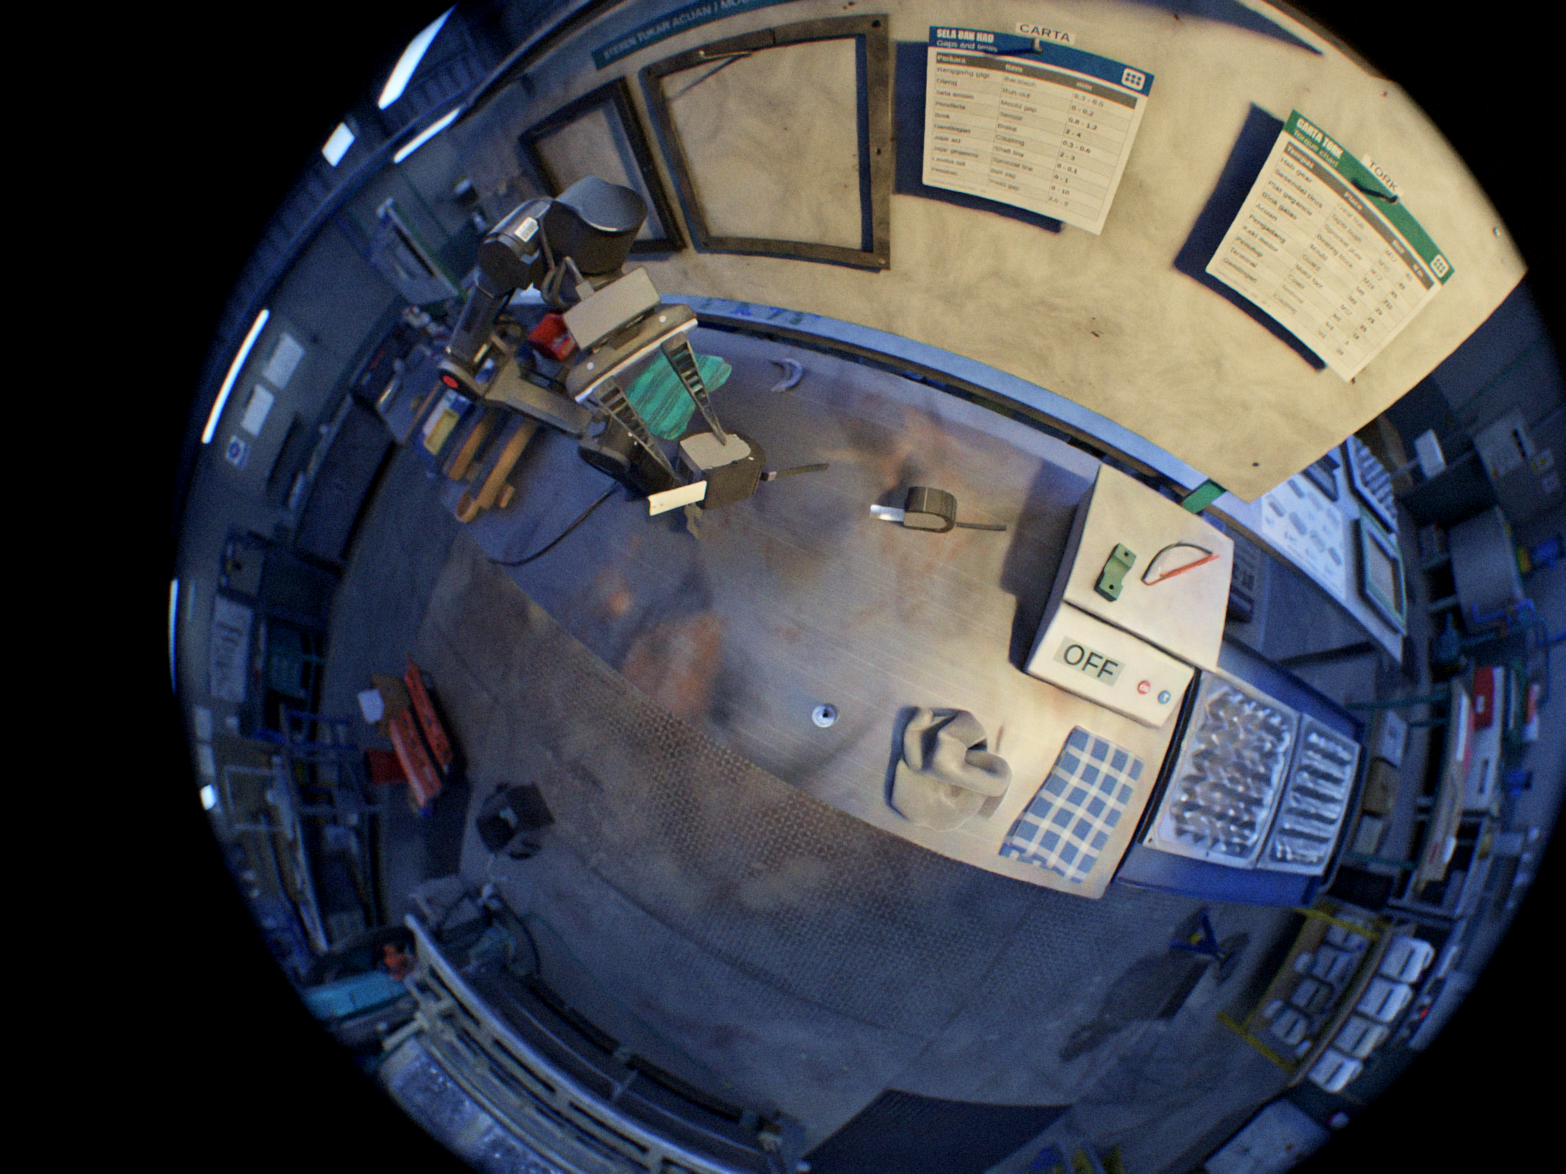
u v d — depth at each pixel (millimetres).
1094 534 475
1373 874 612
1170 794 508
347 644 1414
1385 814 741
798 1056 915
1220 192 160
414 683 1148
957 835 481
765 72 186
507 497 636
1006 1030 946
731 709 533
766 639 559
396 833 1050
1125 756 493
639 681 544
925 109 213
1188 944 955
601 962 1015
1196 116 107
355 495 1583
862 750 517
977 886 1167
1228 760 504
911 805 459
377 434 1594
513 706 1344
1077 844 463
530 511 634
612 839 1206
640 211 184
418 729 1178
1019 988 1017
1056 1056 862
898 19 114
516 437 627
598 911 1101
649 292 200
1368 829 770
